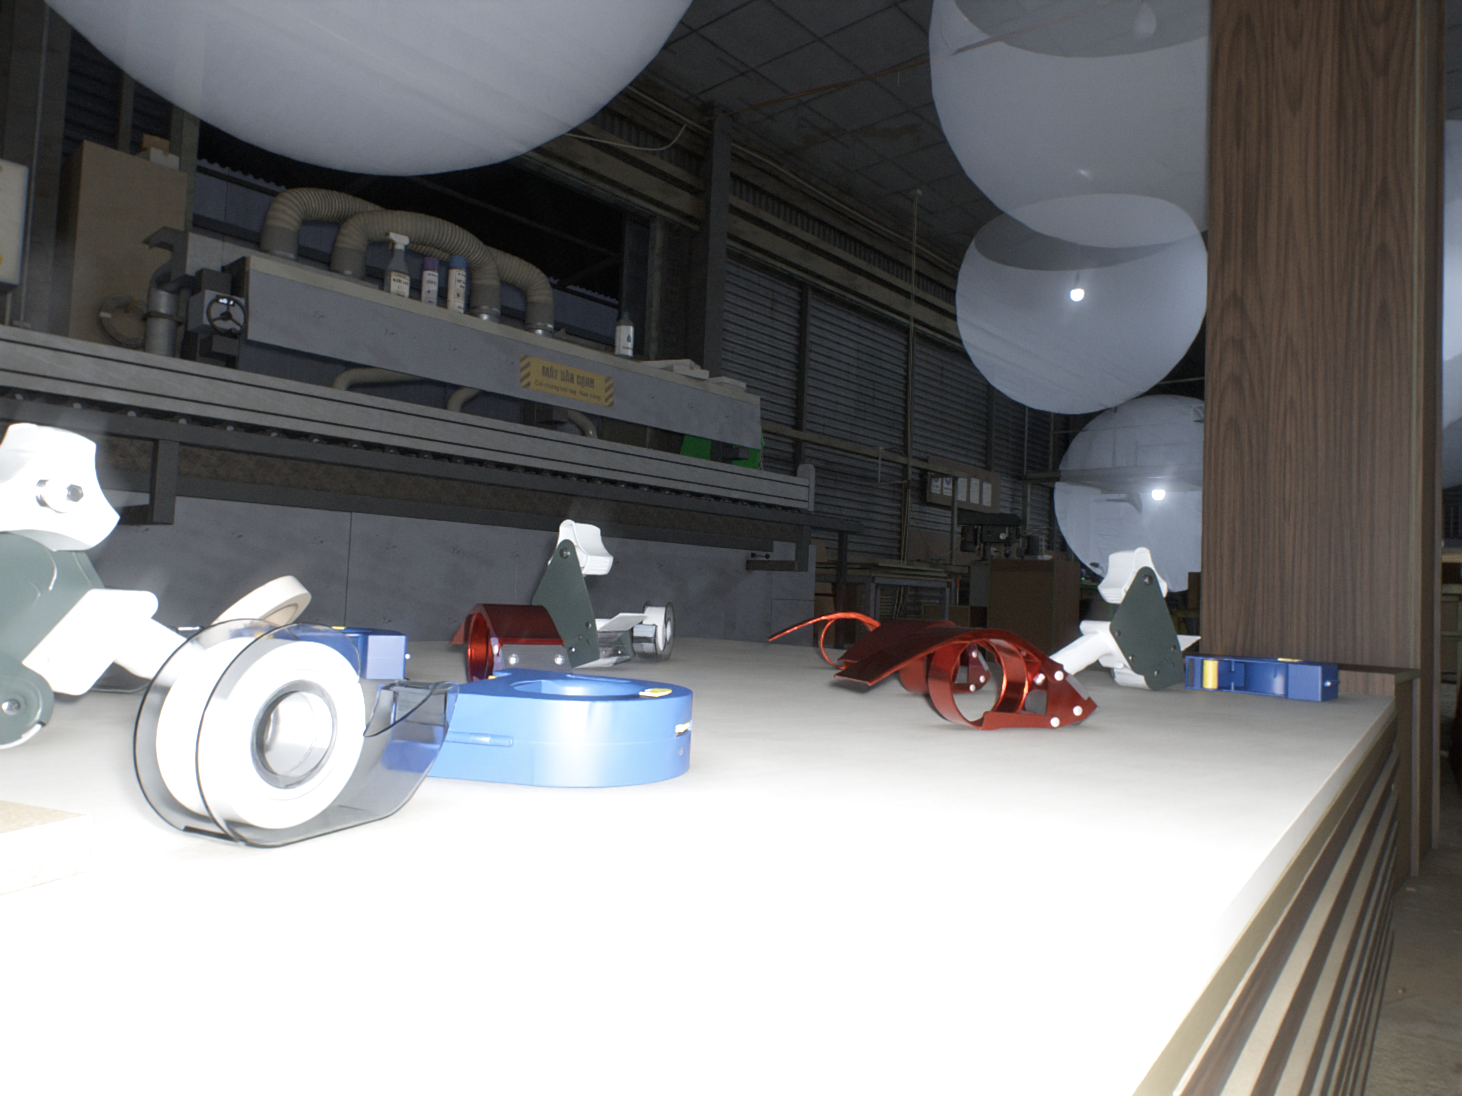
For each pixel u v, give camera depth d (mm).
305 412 3124
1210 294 2316
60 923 261
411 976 236
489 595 3626
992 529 9156
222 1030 204
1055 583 7534
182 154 4868
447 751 473
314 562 3132
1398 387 2045
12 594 547
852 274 8928
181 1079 184
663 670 1156
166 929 260
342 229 3598
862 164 8260
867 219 9070
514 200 7899
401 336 3477
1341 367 2119
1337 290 2134
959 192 8738
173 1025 206
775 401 8498
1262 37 2274
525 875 322
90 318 3991
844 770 544
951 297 10489
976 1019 226
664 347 7488
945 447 10707
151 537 2779
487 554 3619
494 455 3659
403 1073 190
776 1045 209
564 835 376
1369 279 2094
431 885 307
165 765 325
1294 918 458
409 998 224
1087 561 12116
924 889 326
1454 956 1503
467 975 238
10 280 2552
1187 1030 279
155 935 255
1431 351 2217
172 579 2820
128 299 4036
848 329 9329
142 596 567
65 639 555
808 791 481
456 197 7574
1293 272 2196
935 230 9658
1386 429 2055
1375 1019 966
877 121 7505
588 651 1113
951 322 10294
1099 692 1123
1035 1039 217
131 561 2741
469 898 296
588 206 8034
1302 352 2173
